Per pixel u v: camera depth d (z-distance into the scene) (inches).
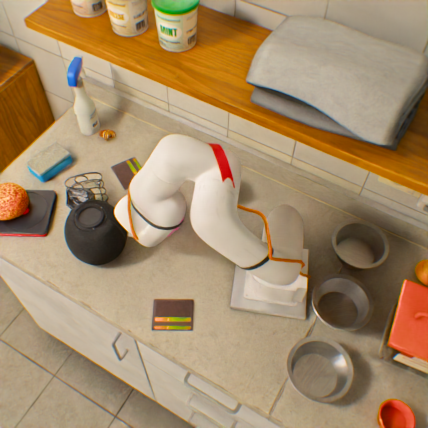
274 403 41.77
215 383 42.67
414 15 34.45
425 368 40.77
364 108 31.11
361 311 45.67
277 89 33.24
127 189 54.35
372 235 49.70
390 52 32.45
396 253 50.04
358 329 45.48
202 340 44.79
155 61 38.96
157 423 73.85
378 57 32.23
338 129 33.91
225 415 53.66
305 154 50.66
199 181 33.87
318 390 42.30
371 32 37.06
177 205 37.10
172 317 45.79
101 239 44.69
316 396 42.02
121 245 46.94
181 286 47.80
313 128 34.99
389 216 49.71
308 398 39.90
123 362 62.32
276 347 44.47
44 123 71.83
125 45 40.05
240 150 54.50
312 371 43.21
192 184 54.81
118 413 74.61
